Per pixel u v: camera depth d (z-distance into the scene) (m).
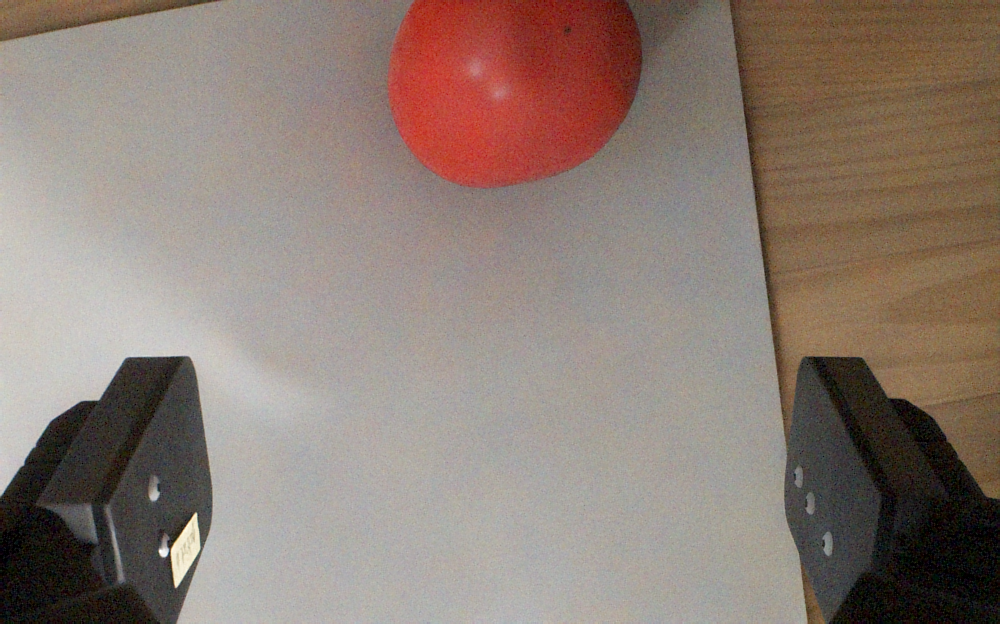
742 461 0.361
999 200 0.361
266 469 0.330
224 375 0.321
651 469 0.355
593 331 0.341
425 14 0.264
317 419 0.330
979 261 0.364
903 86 0.345
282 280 0.318
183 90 0.300
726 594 0.371
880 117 0.346
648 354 0.346
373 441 0.335
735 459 0.360
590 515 0.355
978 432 0.379
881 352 0.365
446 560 0.349
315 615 0.344
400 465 0.339
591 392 0.345
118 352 0.313
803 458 0.148
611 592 0.363
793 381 0.361
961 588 0.103
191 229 0.309
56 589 0.095
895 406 0.144
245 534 0.334
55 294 0.306
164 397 0.128
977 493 0.128
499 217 0.327
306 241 0.317
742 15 0.329
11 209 0.298
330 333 0.325
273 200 0.312
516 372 0.339
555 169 0.288
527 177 0.289
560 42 0.257
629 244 0.337
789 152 0.343
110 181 0.302
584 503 0.354
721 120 0.333
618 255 0.337
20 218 0.299
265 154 0.309
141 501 0.119
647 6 0.320
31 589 0.095
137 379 0.130
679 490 0.359
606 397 0.347
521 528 0.351
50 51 0.290
